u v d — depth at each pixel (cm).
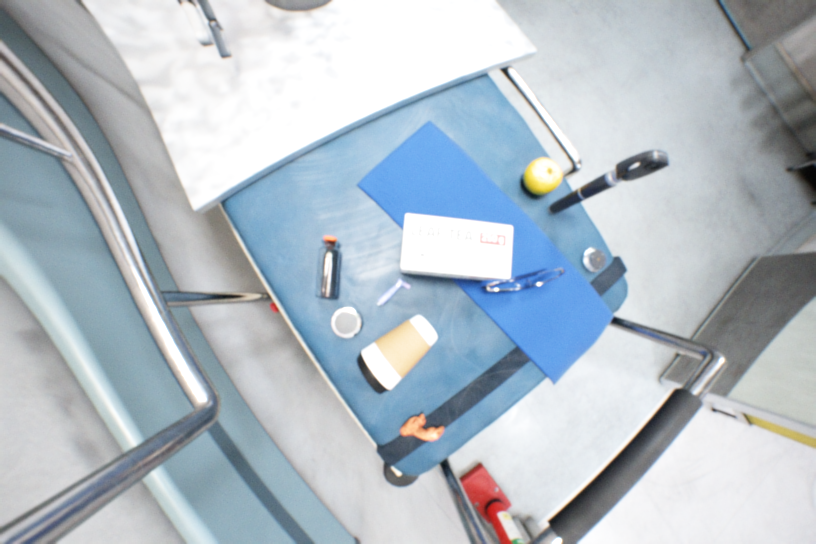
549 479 112.6
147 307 16.8
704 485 125.6
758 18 156.8
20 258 16.1
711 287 137.8
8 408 13.3
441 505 75.2
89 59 39.8
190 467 18.5
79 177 16.7
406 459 31.1
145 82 28.5
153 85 28.6
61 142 16.8
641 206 133.6
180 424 13.9
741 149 154.3
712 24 161.6
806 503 133.9
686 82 152.1
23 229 17.0
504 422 111.9
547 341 34.4
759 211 151.4
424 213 33.8
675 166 141.7
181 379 16.8
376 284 32.4
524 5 136.5
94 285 19.3
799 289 112.7
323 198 32.4
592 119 134.1
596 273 37.1
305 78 31.6
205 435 21.9
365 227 32.8
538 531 100.8
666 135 143.2
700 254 138.5
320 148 32.9
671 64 151.6
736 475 129.4
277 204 31.6
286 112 30.9
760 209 151.7
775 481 132.8
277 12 31.9
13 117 21.7
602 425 118.8
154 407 18.8
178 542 15.8
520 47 37.0
